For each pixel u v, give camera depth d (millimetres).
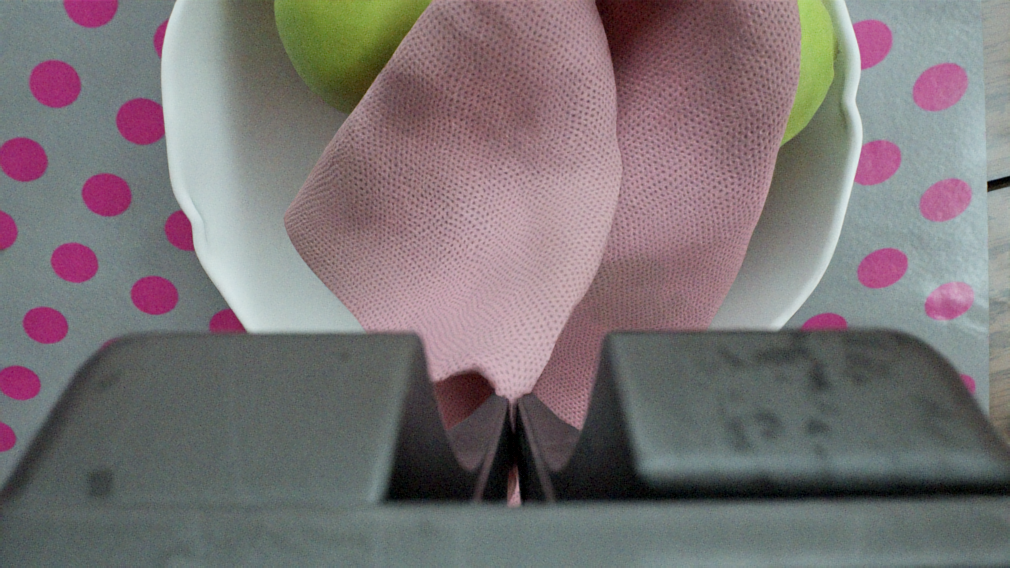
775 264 233
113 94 250
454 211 183
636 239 186
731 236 185
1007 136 254
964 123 250
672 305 203
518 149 177
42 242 271
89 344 288
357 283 195
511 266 166
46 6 239
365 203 186
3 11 239
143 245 271
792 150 226
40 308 282
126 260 274
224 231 228
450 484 51
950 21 237
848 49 195
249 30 216
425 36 157
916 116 249
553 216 169
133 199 264
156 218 267
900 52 241
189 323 283
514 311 151
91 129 255
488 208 180
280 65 229
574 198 171
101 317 283
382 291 191
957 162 255
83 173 261
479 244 179
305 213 197
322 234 196
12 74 247
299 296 248
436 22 155
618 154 176
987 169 258
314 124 241
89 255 273
